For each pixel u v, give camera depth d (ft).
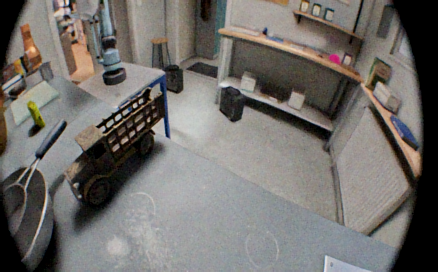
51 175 0.830
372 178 2.526
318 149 5.757
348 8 4.128
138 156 1.048
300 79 6.490
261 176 4.702
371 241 0.663
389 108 2.344
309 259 0.652
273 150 5.535
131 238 0.683
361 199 2.719
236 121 6.573
